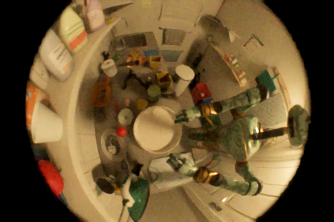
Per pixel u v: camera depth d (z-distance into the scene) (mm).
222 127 490
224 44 799
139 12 508
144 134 436
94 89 392
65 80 69
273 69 265
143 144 415
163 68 631
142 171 365
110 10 298
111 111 442
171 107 531
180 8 535
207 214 157
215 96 1352
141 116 464
